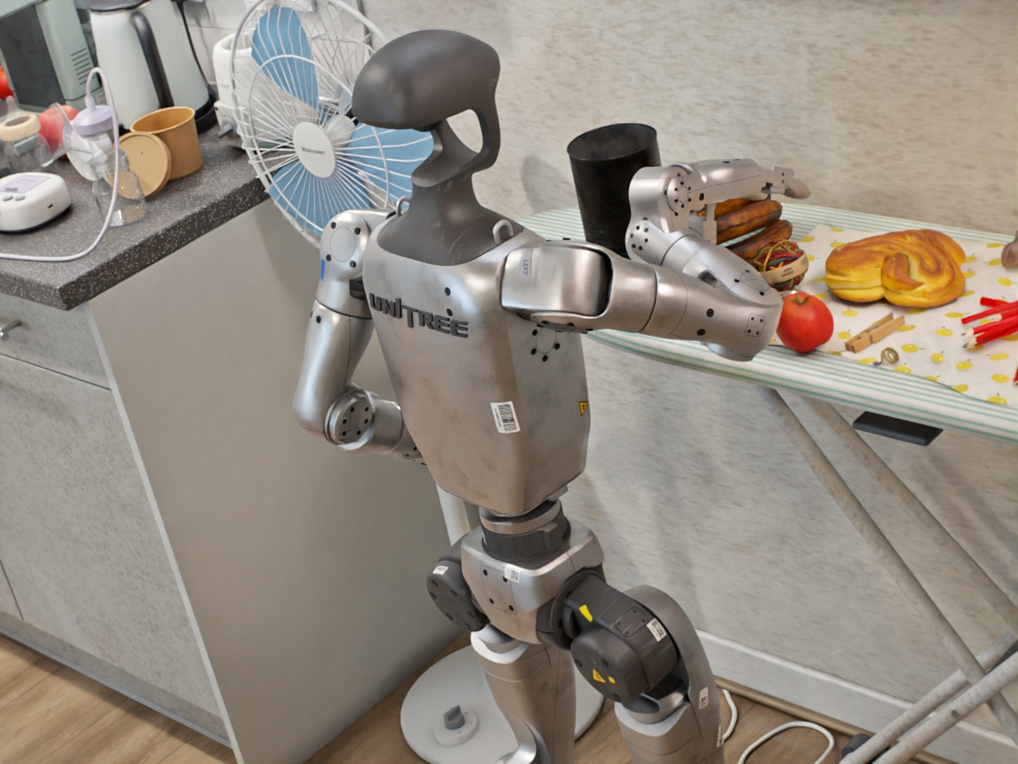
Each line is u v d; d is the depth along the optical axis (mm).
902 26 2184
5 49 3110
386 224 1903
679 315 1790
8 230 2714
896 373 1946
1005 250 2087
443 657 3181
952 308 2041
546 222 2455
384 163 2456
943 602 2581
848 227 2265
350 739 3038
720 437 2727
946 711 2179
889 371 1953
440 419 1923
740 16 2337
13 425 2904
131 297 2601
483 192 2823
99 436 2724
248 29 2841
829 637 2773
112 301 2579
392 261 1859
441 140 1869
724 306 1808
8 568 3186
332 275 1967
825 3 2241
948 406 1873
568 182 2688
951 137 2211
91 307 2556
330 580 2978
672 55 2443
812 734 2827
